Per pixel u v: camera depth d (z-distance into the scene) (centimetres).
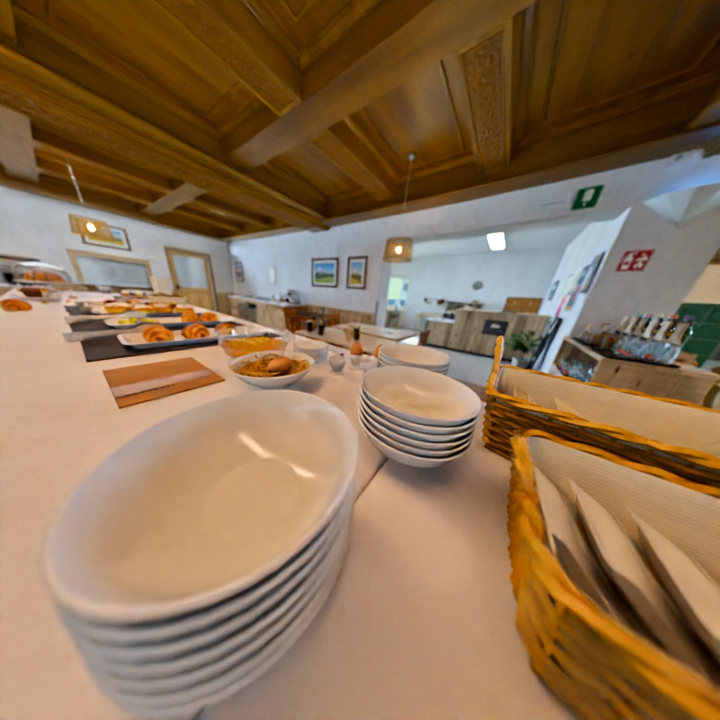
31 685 13.1
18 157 324.6
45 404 37.6
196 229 616.6
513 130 196.6
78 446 29.2
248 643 9.4
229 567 11.1
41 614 15.5
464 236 321.8
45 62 168.4
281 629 10.8
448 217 300.9
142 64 182.5
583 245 368.1
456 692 13.4
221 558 11.8
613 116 191.5
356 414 40.2
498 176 241.0
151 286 593.8
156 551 11.5
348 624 15.4
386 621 15.7
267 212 365.0
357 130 220.0
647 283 215.3
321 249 460.1
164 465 15.4
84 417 34.8
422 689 13.4
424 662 14.3
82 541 9.8
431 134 221.3
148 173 347.2
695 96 170.7
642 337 180.7
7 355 56.3
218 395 43.5
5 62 162.3
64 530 9.6
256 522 14.3
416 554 19.5
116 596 8.2
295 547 9.0
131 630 7.6
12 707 12.5
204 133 241.0
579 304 254.5
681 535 18.4
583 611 10.2
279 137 213.0
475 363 440.6
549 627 12.1
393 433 23.1
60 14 157.0
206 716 12.3
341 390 49.6
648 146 184.1
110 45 171.8
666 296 210.9
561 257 540.6
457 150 241.7
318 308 505.9
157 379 47.8
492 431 32.5
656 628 13.3
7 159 335.6
